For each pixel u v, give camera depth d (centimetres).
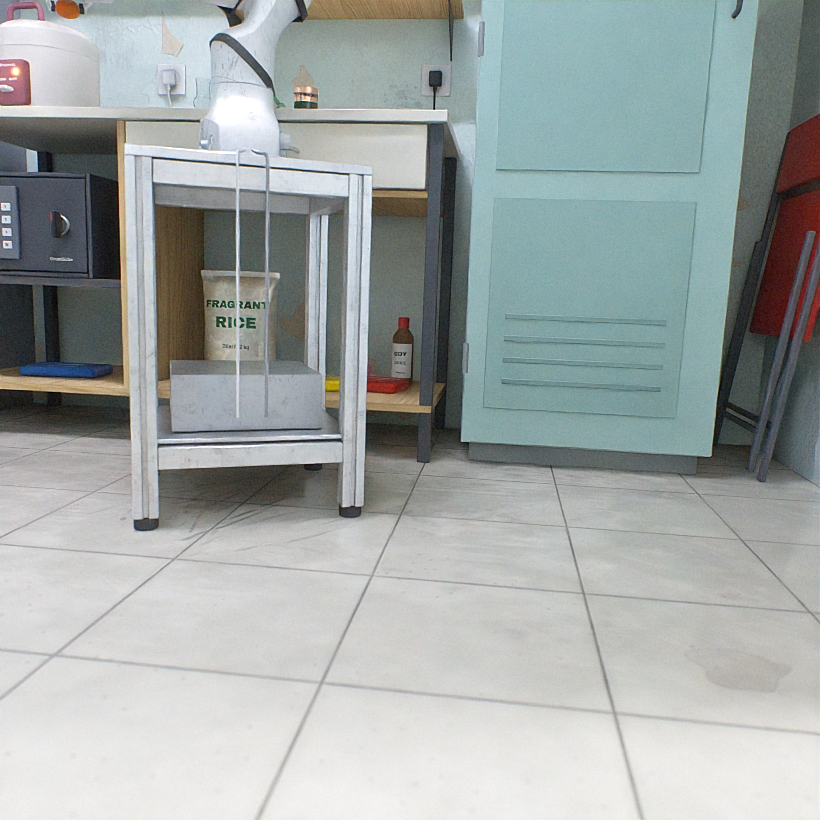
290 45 213.0
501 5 160.9
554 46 160.5
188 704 73.0
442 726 70.9
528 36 160.9
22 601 94.6
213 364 144.3
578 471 175.0
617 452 177.6
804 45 192.6
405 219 216.6
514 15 160.6
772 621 96.9
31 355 235.4
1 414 218.7
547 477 168.2
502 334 171.5
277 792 60.9
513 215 167.1
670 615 97.6
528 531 129.7
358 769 64.2
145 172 113.4
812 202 175.3
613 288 166.8
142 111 171.2
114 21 218.3
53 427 202.9
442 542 122.4
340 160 168.5
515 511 141.3
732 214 161.6
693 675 82.3
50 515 128.7
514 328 171.0
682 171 161.2
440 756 66.4
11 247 181.7
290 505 139.7
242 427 131.7
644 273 165.5
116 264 192.4
